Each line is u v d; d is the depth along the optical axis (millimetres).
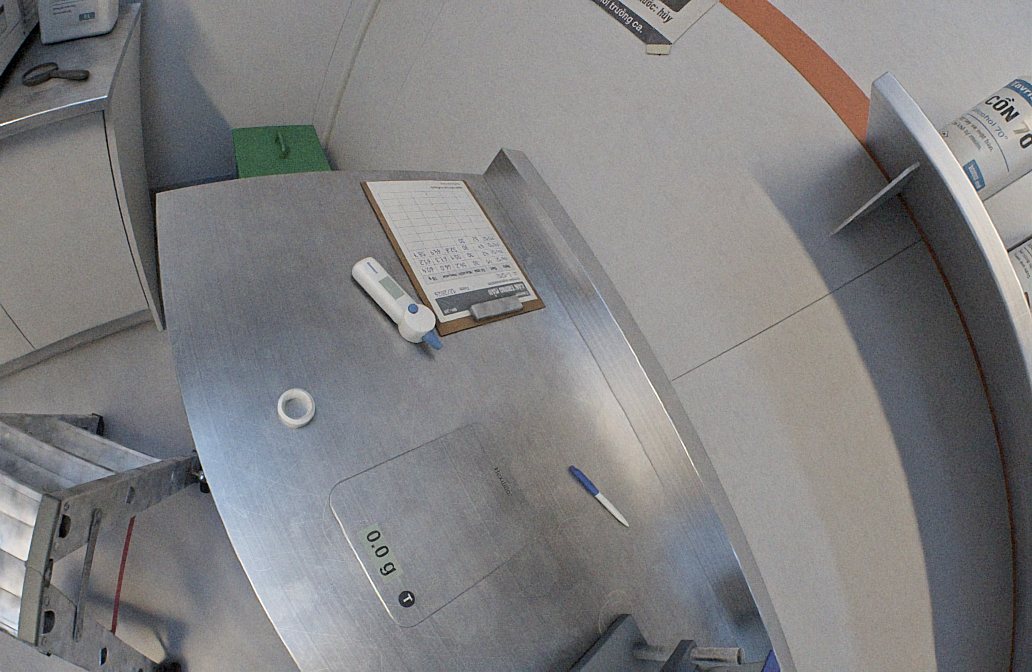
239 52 732
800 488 555
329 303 451
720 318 577
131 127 520
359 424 422
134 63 429
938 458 372
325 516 364
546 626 455
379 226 539
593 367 694
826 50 295
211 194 389
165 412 917
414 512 404
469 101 767
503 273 648
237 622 846
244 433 342
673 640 563
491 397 542
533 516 487
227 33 639
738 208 493
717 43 394
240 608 869
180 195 359
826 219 408
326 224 486
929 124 161
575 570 512
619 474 630
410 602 361
